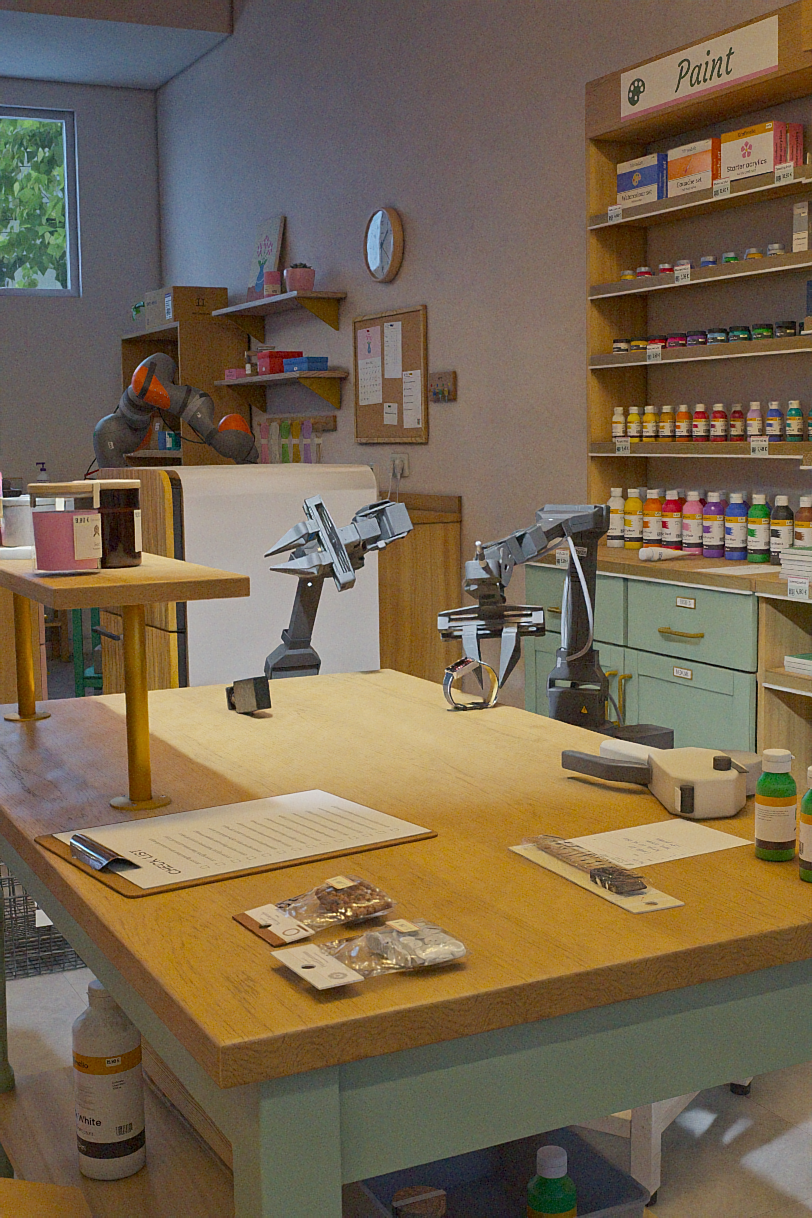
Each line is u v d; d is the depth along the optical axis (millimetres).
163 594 1448
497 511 4995
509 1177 1797
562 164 4500
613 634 3684
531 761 1709
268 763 1720
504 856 1326
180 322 6812
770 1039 1208
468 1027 1004
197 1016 968
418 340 5407
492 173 4878
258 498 3475
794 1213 2204
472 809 1495
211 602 3442
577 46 4383
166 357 5792
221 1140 1846
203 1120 1901
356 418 5931
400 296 5541
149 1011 1282
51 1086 2105
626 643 3656
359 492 3601
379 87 5585
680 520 3850
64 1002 3092
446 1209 1748
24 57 7271
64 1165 1871
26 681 2012
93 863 1297
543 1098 1110
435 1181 1795
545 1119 1113
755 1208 2221
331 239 6070
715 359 3895
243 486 3457
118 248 8027
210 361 6895
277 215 6578
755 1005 1197
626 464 4168
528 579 4034
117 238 8019
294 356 6295
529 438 4780
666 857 1312
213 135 7258
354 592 3620
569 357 4538
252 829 1414
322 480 3558
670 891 1217
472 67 4948
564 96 4464
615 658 3676
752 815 1452
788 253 3336
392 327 5589
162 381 5728
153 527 3448
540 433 4717
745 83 3407
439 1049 1064
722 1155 2390
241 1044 929
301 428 6439
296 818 1452
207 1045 942
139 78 7760
